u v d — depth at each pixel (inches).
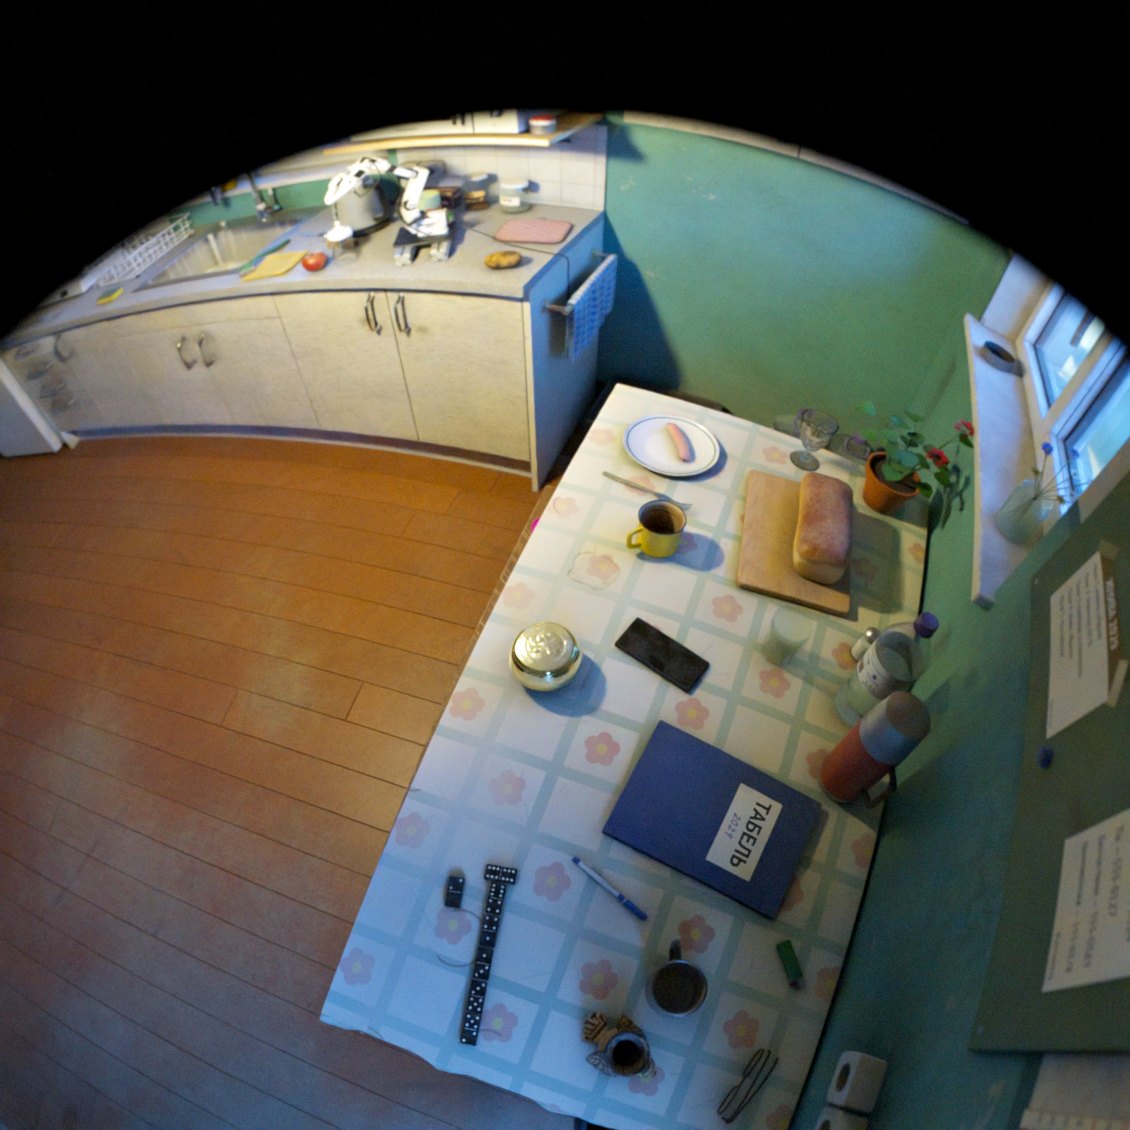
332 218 52.20
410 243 47.48
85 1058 72.06
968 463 42.46
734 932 44.69
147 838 76.20
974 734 34.55
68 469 87.53
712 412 51.79
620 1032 40.92
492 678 47.37
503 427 72.02
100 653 80.46
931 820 37.94
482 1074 43.38
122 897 75.10
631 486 50.13
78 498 85.96
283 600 80.96
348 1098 71.78
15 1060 71.82
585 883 45.19
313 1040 72.70
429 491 83.48
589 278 54.64
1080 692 22.59
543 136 33.26
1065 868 21.60
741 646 47.79
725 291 59.87
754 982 44.20
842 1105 33.15
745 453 50.94
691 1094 43.16
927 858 37.01
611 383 80.01
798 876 45.25
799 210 43.05
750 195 43.24
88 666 80.18
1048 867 22.95
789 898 45.03
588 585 48.54
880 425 71.95
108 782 77.39
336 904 74.92
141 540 83.52
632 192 47.51
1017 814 26.58
